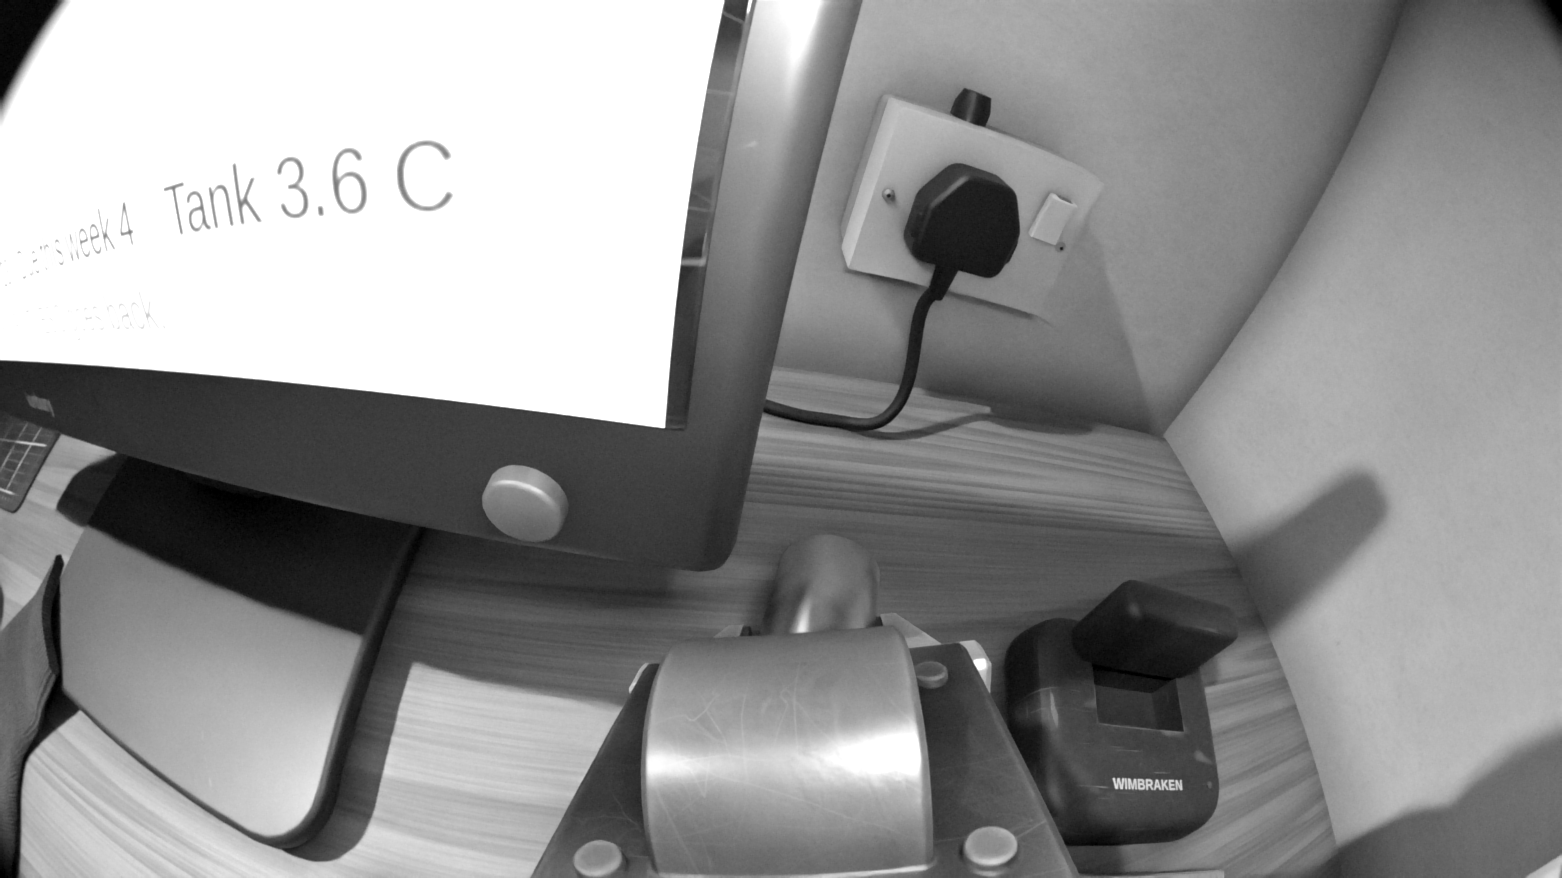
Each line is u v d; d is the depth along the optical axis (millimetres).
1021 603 265
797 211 57
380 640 164
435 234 52
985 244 234
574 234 54
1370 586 230
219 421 67
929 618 247
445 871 130
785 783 53
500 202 50
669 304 61
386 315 58
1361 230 225
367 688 160
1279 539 313
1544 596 93
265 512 171
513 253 55
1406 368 205
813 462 295
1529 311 100
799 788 52
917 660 96
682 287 60
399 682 167
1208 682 256
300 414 69
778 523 263
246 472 77
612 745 76
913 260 263
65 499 121
